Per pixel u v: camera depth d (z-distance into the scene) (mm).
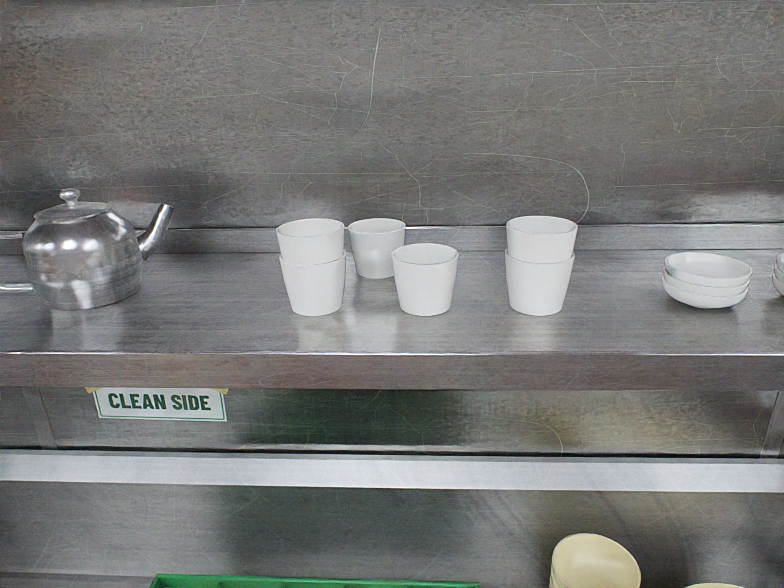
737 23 675
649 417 892
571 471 904
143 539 982
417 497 915
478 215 782
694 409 883
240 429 941
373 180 771
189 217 804
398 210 785
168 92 739
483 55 703
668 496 889
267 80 728
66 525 979
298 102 736
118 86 740
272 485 921
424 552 960
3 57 732
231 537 969
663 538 923
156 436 956
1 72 740
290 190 782
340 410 916
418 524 937
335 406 914
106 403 930
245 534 965
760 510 891
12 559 1019
